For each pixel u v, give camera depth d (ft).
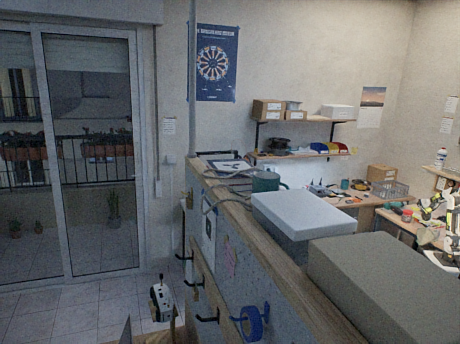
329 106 9.708
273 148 9.449
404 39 10.443
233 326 2.548
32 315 8.158
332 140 10.744
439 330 1.238
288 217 2.212
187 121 8.913
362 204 9.866
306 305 1.546
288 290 1.687
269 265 1.889
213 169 3.498
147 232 9.570
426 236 7.904
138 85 8.241
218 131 9.306
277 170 10.218
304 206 2.407
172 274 10.028
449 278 1.565
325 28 9.411
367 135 11.171
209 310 3.381
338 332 1.394
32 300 8.665
